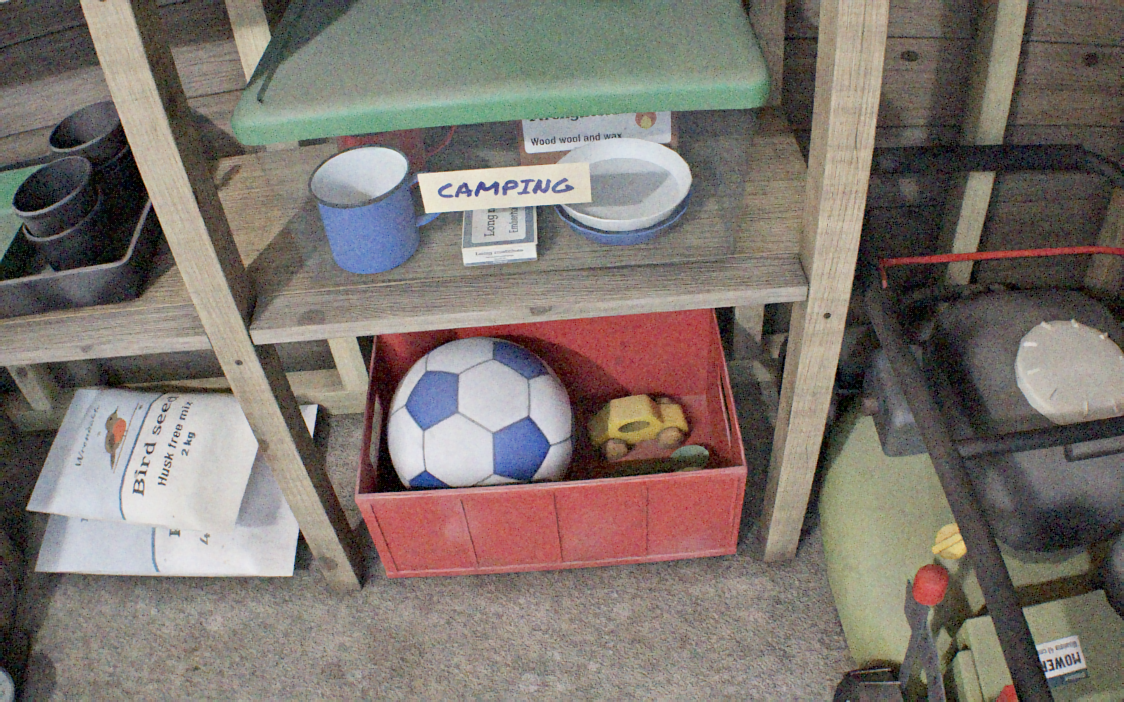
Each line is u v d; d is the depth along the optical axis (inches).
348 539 41.70
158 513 41.43
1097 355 31.14
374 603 42.59
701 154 35.83
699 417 48.56
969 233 42.91
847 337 44.75
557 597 42.13
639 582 42.29
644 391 49.25
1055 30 36.56
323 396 49.97
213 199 28.59
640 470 45.86
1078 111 39.63
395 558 42.32
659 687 38.45
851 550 36.64
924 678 32.10
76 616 42.57
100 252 32.71
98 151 33.26
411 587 43.09
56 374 50.97
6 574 41.97
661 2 29.67
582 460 47.33
